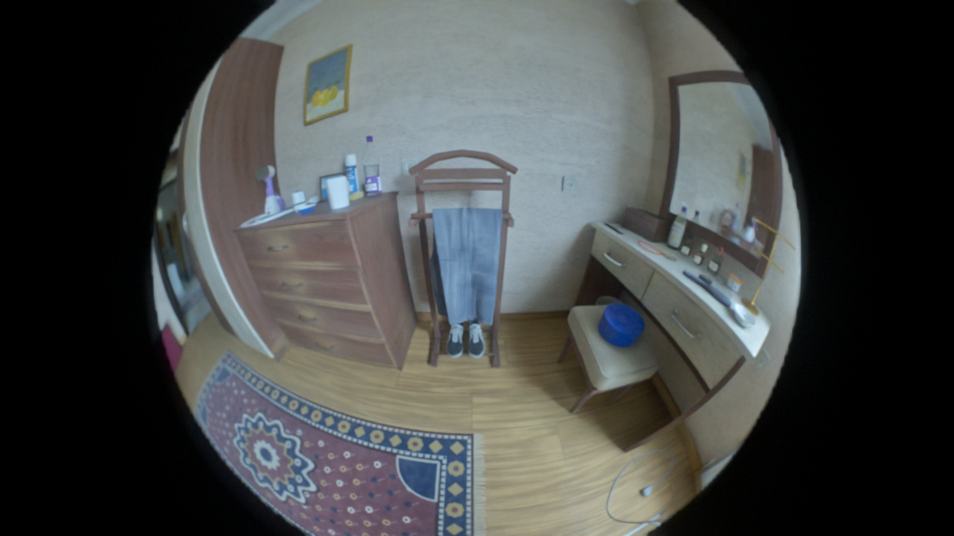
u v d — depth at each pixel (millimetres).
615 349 575
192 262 409
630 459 399
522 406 775
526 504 342
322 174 869
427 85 703
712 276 416
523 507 331
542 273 1177
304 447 400
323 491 243
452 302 775
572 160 872
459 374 953
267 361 745
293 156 792
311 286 658
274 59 356
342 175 824
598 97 700
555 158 872
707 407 300
